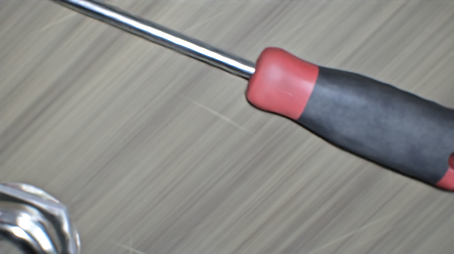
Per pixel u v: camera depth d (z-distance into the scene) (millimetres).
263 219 356
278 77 322
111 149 345
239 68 330
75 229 346
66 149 344
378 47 350
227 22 343
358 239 361
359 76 331
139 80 343
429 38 351
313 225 358
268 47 333
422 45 352
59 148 343
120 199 349
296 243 359
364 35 349
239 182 352
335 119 325
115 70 341
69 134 343
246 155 351
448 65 354
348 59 349
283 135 351
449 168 329
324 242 360
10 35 335
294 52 347
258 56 346
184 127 347
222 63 330
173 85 344
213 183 351
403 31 350
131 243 352
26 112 340
